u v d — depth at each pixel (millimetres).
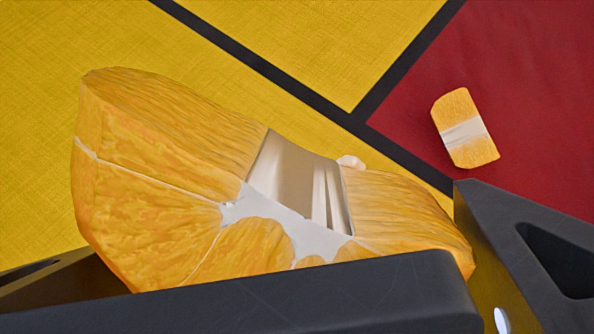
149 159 61
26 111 457
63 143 441
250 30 512
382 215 73
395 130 457
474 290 89
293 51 500
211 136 73
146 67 485
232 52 497
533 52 506
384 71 490
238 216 64
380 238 64
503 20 527
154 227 64
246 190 62
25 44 495
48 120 453
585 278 70
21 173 426
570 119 467
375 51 502
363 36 511
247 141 80
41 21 510
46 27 506
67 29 506
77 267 75
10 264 388
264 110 464
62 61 486
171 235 65
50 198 416
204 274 67
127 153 61
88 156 64
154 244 65
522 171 439
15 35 500
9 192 417
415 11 530
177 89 86
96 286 79
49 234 400
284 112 463
